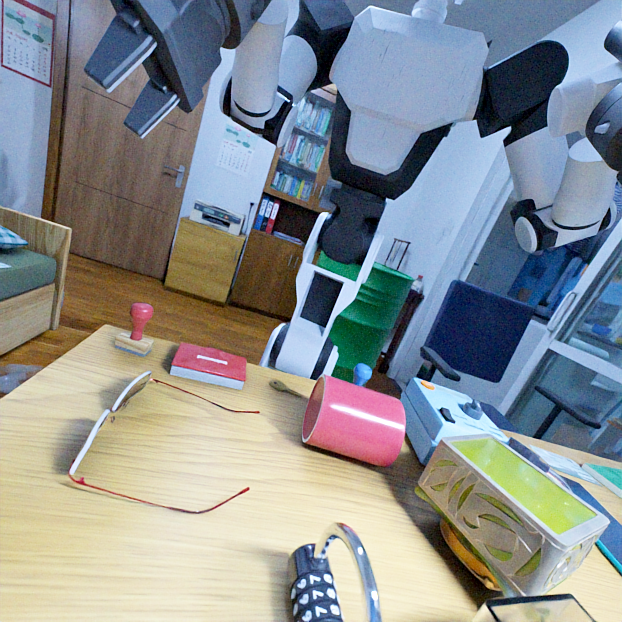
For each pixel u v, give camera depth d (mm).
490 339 1397
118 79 259
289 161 2576
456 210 2388
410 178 659
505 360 1418
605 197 502
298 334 815
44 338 1536
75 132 2450
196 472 271
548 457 542
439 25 553
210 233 2557
